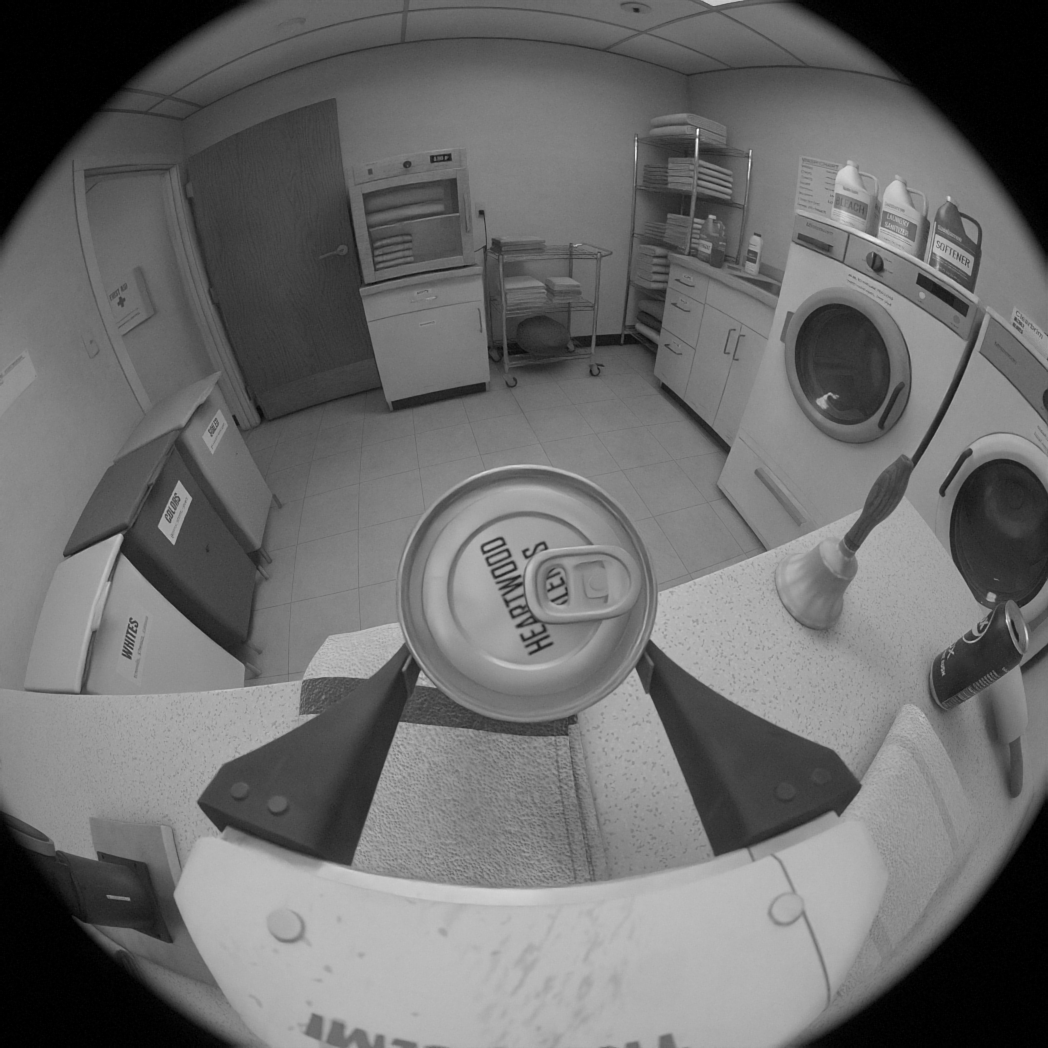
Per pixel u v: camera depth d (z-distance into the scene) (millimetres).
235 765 50
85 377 599
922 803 96
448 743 207
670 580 1326
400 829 168
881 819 105
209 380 1037
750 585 283
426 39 670
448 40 712
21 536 332
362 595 1321
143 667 534
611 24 512
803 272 775
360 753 65
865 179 582
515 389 2239
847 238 546
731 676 234
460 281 1623
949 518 502
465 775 194
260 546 1484
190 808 153
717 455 1799
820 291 723
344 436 2001
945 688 157
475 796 185
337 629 1227
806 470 1068
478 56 855
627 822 176
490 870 153
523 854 159
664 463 1755
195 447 944
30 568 361
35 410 366
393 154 1305
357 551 1456
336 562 1421
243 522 1246
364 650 249
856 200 468
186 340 1625
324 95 825
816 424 934
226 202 1049
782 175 1015
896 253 416
